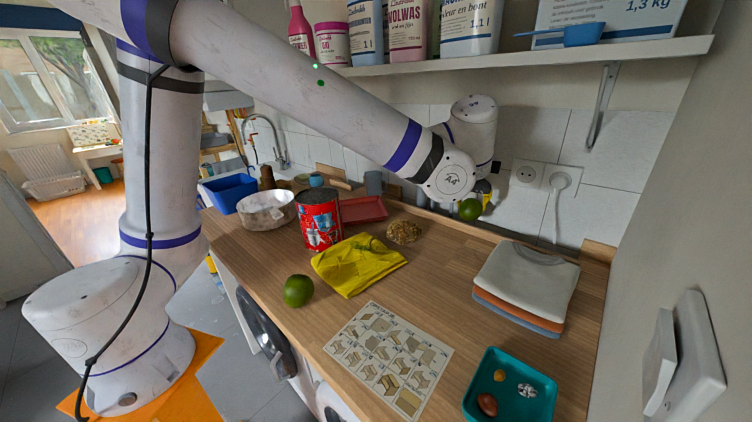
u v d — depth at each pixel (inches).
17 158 145.26
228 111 79.10
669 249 11.27
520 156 28.83
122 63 17.63
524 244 28.27
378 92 39.15
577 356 18.26
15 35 138.01
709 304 6.88
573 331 19.99
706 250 8.04
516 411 15.39
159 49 13.12
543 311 19.02
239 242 33.54
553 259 24.57
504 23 25.53
